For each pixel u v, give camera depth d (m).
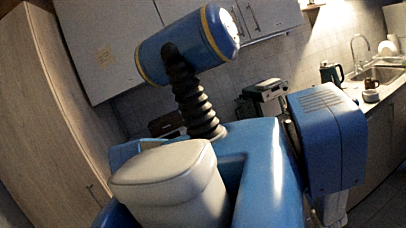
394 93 0.860
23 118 0.600
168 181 0.167
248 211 0.158
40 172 0.658
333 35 1.357
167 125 0.952
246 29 0.924
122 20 0.816
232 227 0.149
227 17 0.303
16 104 0.581
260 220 0.146
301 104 0.308
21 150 0.622
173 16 0.853
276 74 1.344
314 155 0.247
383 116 0.926
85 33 0.795
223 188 0.223
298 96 0.338
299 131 0.256
